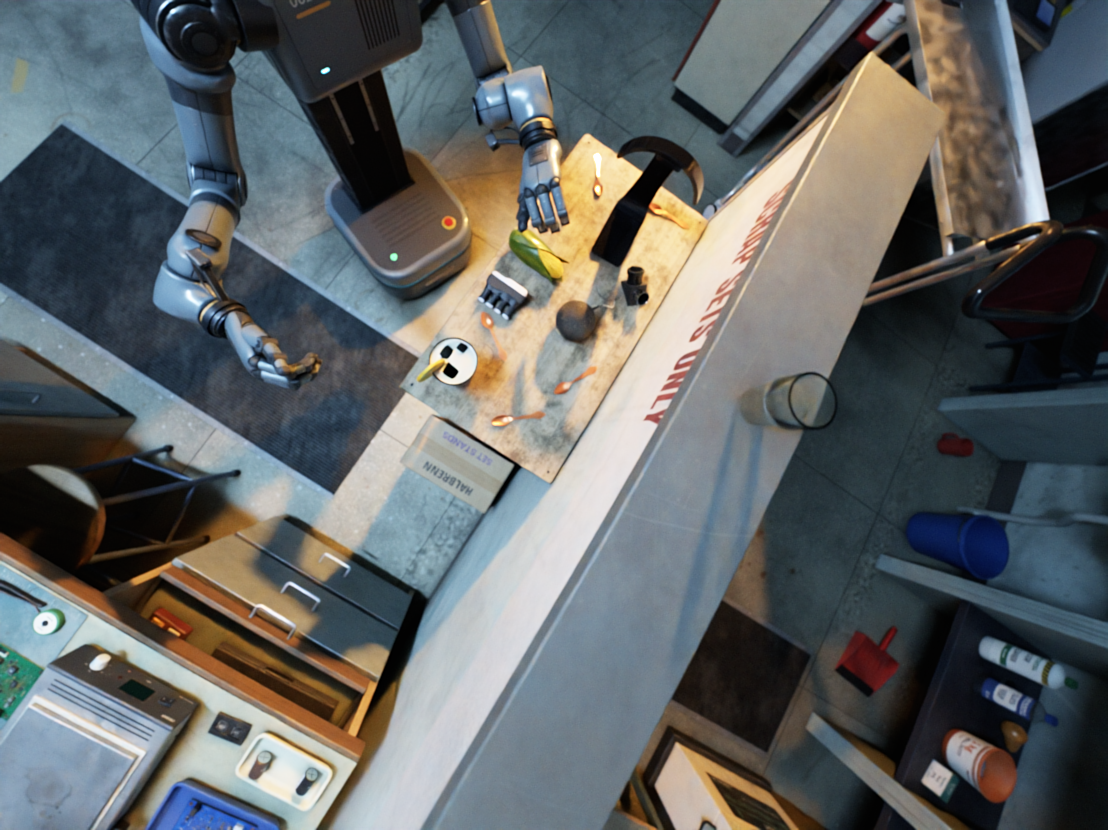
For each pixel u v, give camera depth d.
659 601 0.389
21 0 1.395
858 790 1.602
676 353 0.583
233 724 0.633
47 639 0.604
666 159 0.605
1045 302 1.744
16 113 1.352
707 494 0.410
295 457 1.387
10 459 1.002
